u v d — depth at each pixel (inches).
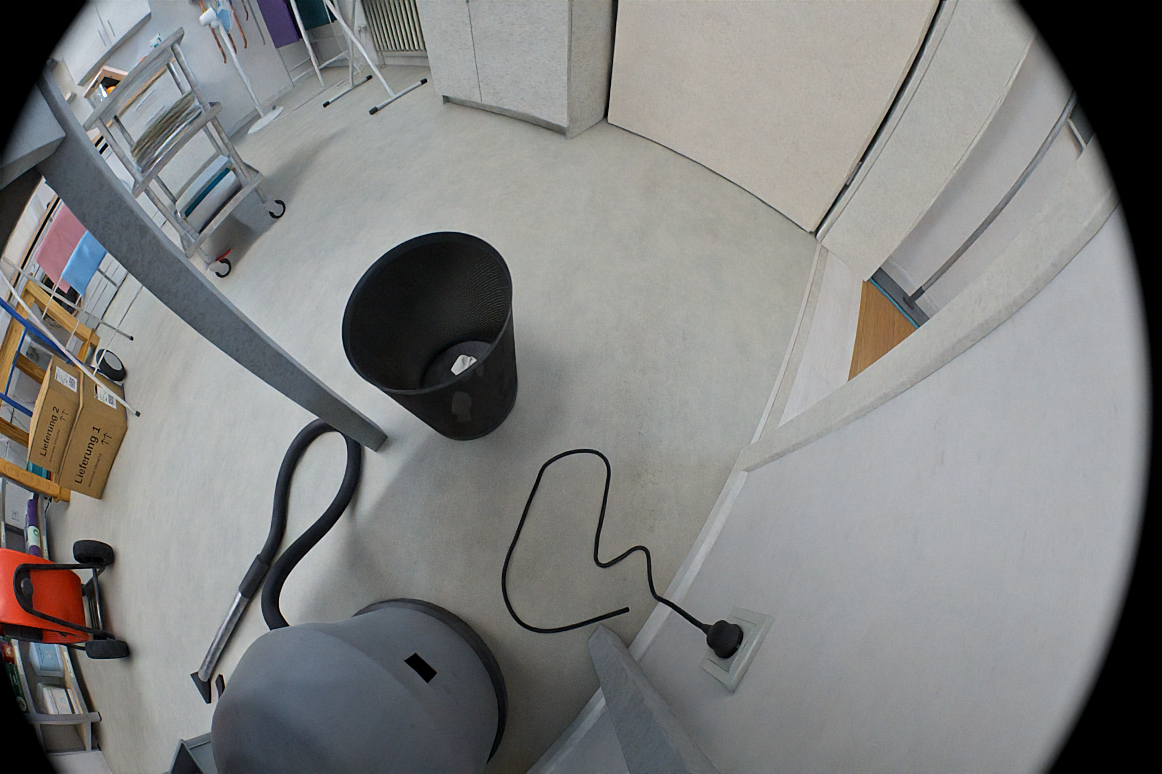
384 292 21.48
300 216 39.32
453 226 36.24
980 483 4.55
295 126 53.23
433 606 21.10
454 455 27.49
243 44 43.24
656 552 24.78
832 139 25.11
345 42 60.18
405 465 27.21
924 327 9.09
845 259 34.87
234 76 48.74
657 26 27.29
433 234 20.30
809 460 16.10
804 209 34.67
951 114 11.26
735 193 38.88
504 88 39.15
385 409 28.87
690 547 24.81
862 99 18.82
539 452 27.52
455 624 20.17
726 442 27.56
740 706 9.31
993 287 4.94
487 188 38.51
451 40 34.93
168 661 18.33
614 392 29.16
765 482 20.32
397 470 27.07
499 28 30.48
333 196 40.23
